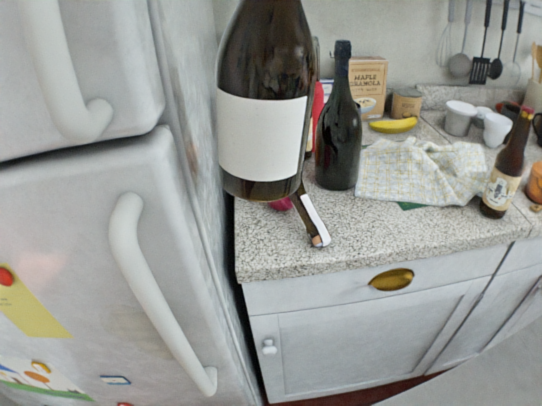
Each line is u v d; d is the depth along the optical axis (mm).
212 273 441
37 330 382
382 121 850
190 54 387
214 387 439
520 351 455
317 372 896
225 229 622
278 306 627
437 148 702
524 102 931
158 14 238
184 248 305
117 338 401
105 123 199
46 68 138
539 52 770
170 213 276
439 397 423
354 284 609
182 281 332
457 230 541
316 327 714
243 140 264
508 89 974
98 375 484
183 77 337
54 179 238
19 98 190
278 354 768
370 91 879
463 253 596
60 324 373
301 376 903
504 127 724
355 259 515
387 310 692
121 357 439
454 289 681
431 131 872
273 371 837
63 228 271
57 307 348
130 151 239
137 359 445
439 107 1000
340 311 667
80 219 267
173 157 273
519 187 636
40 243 279
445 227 550
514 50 845
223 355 453
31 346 415
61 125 160
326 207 616
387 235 545
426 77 947
